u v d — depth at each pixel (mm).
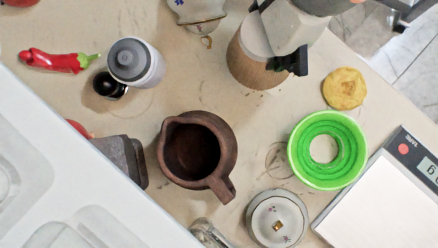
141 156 1354
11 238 871
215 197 1362
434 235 1301
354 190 1307
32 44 1377
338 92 1321
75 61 1336
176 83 1365
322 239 1322
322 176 1265
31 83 1377
